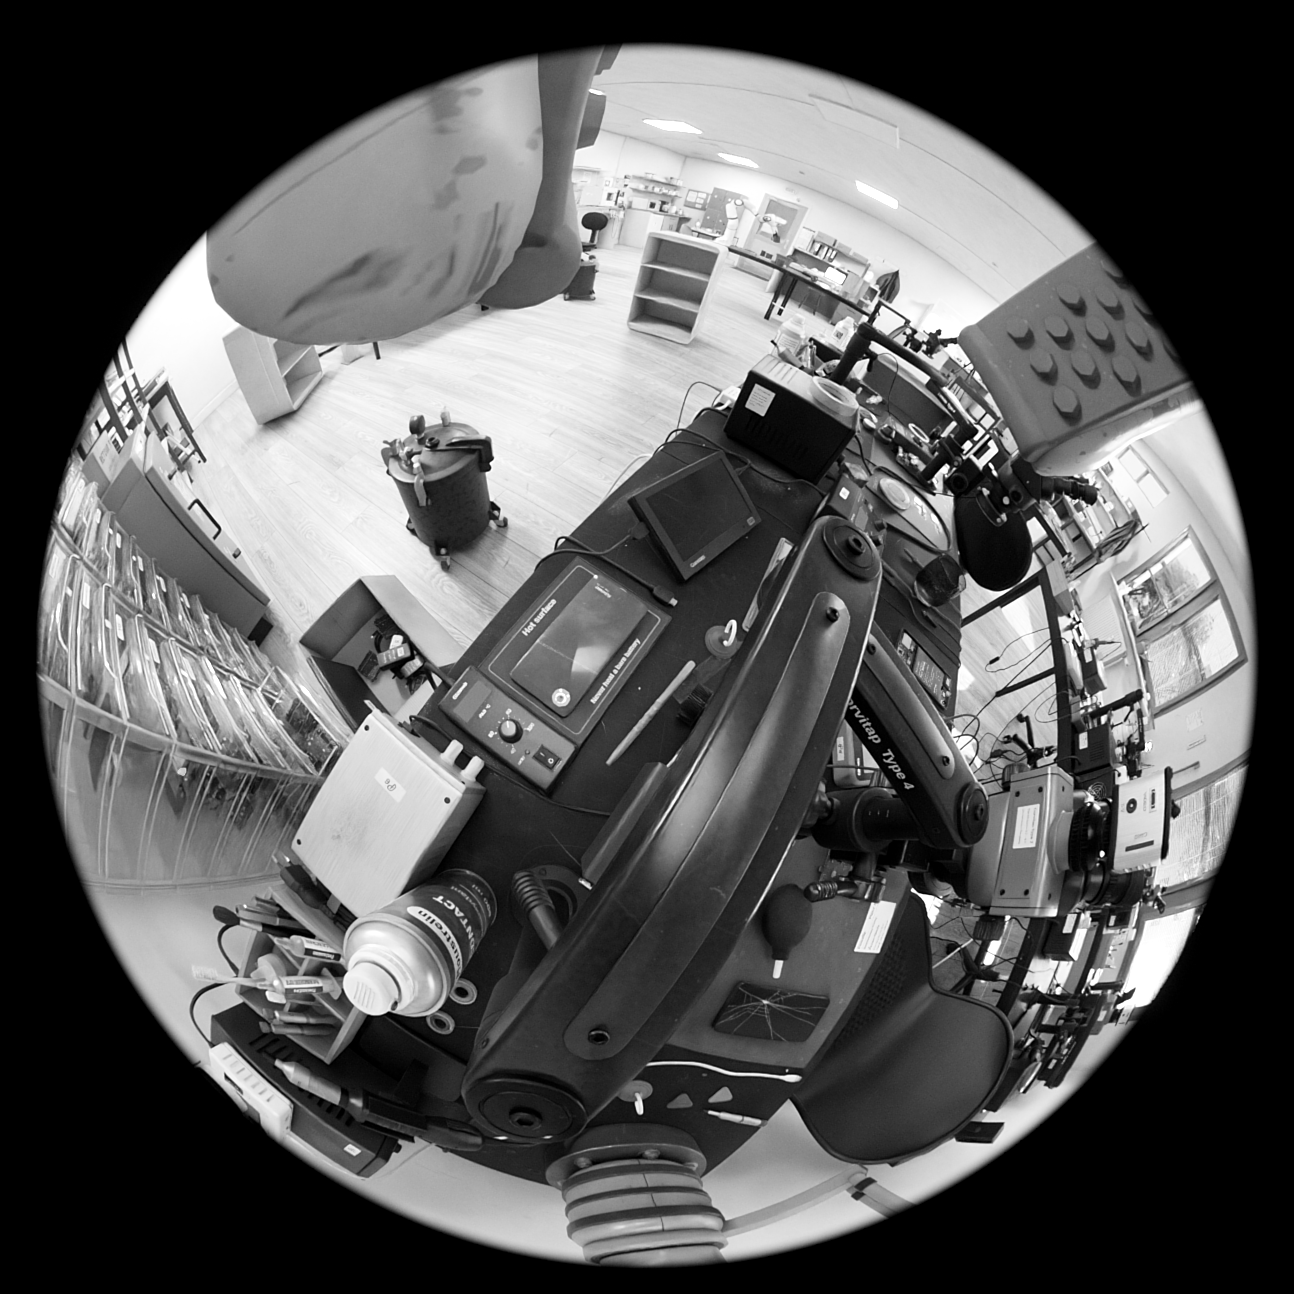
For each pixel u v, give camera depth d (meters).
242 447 1.181
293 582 1.036
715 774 0.103
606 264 3.189
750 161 1.979
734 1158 0.282
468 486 0.986
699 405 1.869
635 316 2.188
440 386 1.576
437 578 1.177
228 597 0.683
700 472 0.464
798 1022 0.278
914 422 0.982
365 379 1.535
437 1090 0.165
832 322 3.910
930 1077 0.235
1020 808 0.180
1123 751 0.420
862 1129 0.186
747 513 0.506
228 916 0.109
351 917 0.208
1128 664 1.358
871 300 3.466
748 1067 0.254
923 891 0.261
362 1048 0.168
